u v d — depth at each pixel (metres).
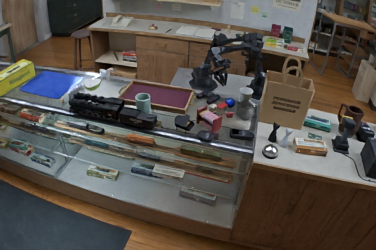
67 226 1.979
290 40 2.751
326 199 1.397
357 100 3.730
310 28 2.723
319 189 1.368
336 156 1.390
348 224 1.473
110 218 2.083
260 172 1.408
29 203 2.104
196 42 2.755
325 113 1.715
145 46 2.934
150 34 2.807
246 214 1.645
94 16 5.822
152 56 2.983
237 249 1.920
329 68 4.554
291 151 1.411
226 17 2.931
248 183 1.479
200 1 2.713
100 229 1.992
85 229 1.977
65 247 1.835
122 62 3.224
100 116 1.499
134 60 3.185
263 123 1.593
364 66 3.495
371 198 1.304
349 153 1.411
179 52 2.874
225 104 1.592
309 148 1.374
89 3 5.474
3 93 1.681
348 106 1.480
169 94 1.718
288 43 2.776
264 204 1.548
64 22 5.002
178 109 1.562
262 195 1.507
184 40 2.776
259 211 1.597
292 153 1.399
